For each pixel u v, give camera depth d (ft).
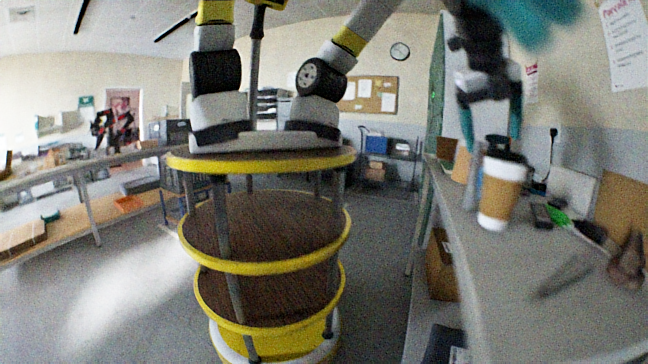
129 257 4.063
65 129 7.619
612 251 0.408
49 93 5.591
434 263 3.022
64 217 3.770
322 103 1.891
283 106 11.848
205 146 1.426
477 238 0.725
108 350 1.638
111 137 5.040
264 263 1.471
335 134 1.931
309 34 11.487
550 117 1.958
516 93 0.821
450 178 1.807
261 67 13.283
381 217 7.903
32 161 4.717
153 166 15.290
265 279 2.335
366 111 11.417
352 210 8.482
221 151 1.471
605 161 0.914
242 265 1.418
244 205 2.514
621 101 0.580
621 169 0.684
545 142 2.136
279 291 2.165
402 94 10.484
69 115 7.702
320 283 2.344
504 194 0.701
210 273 2.290
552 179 1.337
